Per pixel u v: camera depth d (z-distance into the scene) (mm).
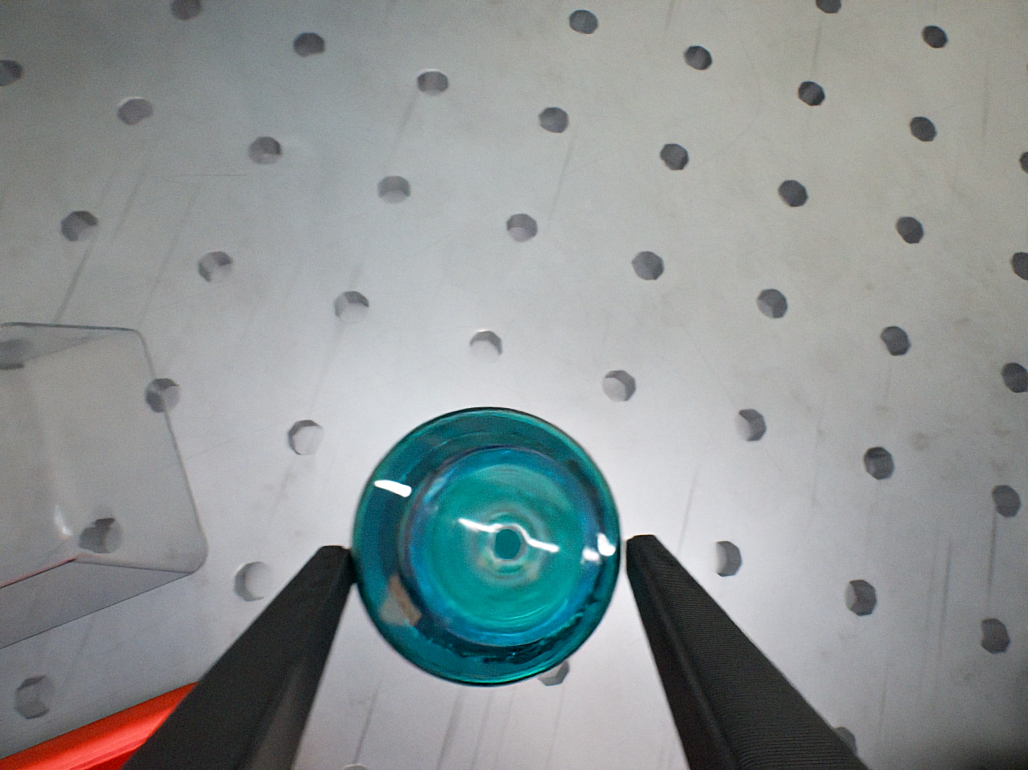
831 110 277
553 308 244
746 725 60
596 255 251
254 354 230
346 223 244
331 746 204
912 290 261
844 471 241
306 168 248
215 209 240
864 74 283
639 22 277
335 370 231
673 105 270
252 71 255
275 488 220
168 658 205
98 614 206
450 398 233
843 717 221
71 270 230
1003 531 241
